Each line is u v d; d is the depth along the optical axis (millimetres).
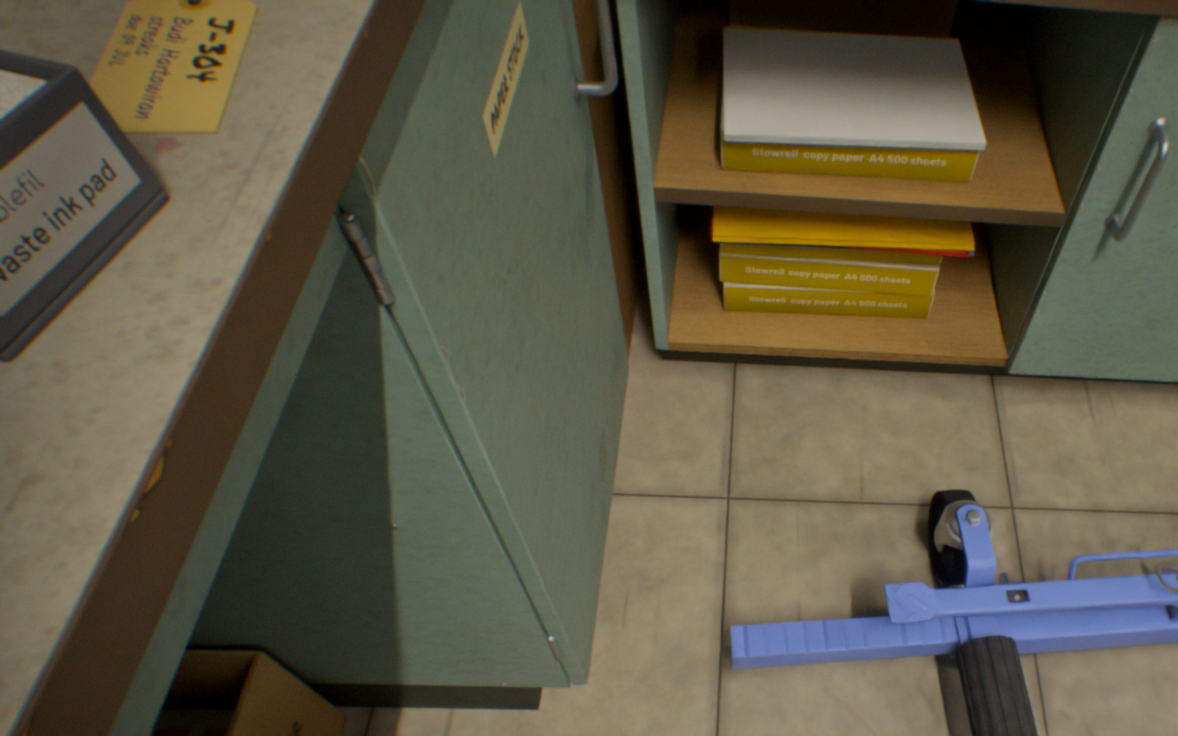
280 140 292
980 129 953
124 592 213
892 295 1174
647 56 854
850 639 959
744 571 1089
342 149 316
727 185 955
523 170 595
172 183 276
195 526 239
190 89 301
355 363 455
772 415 1225
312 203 296
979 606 912
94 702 205
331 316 424
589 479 880
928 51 1027
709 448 1185
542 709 973
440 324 448
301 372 460
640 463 1162
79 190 242
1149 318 1101
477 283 506
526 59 592
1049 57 1056
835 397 1253
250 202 275
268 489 561
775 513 1139
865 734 991
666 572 1079
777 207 967
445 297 454
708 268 1233
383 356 450
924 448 1218
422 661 835
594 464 905
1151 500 1206
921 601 905
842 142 928
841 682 1022
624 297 1194
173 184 276
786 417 1225
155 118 291
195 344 243
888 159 963
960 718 1012
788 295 1168
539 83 629
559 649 811
